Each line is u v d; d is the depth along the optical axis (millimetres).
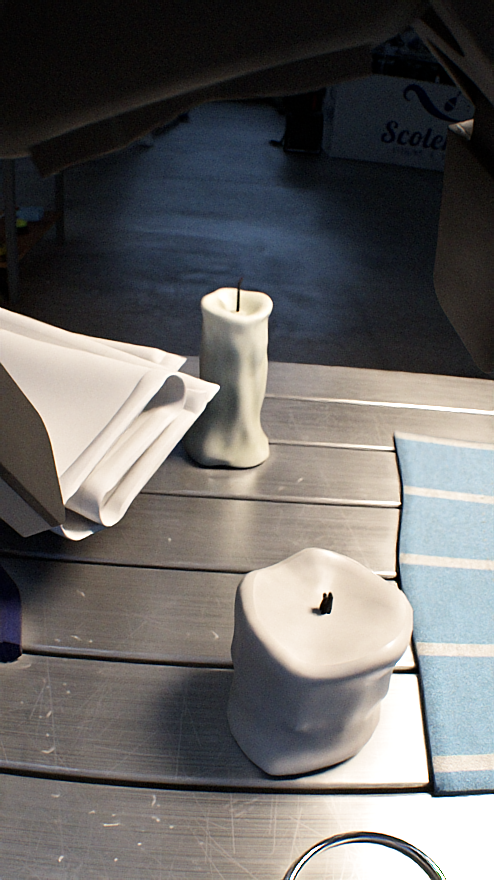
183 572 388
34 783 269
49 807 261
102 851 247
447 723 306
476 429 551
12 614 330
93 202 3862
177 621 357
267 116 8492
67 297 2574
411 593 379
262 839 258
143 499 441
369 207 4281
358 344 2402
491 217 89
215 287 2766
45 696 309
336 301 2744
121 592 371
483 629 359
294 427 530
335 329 2498
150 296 2633
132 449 334
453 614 367
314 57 54
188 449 480
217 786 280
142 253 3082
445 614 367
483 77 57
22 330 433
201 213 3773
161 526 420
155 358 408
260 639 260
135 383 343
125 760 285
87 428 335
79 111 51
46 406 356
